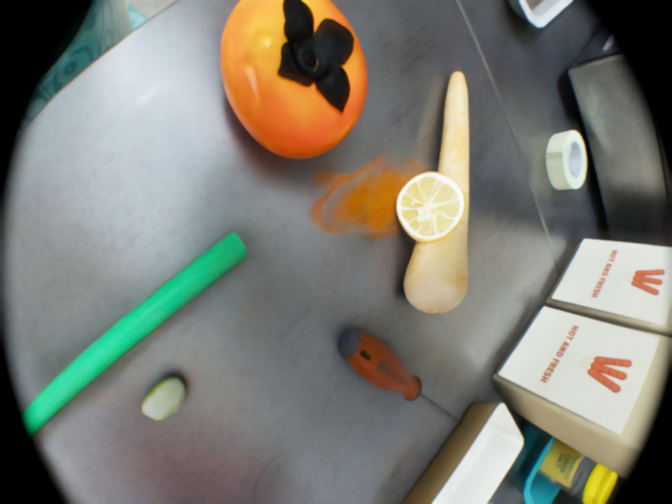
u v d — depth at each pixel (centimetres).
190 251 17.1
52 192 13.7
